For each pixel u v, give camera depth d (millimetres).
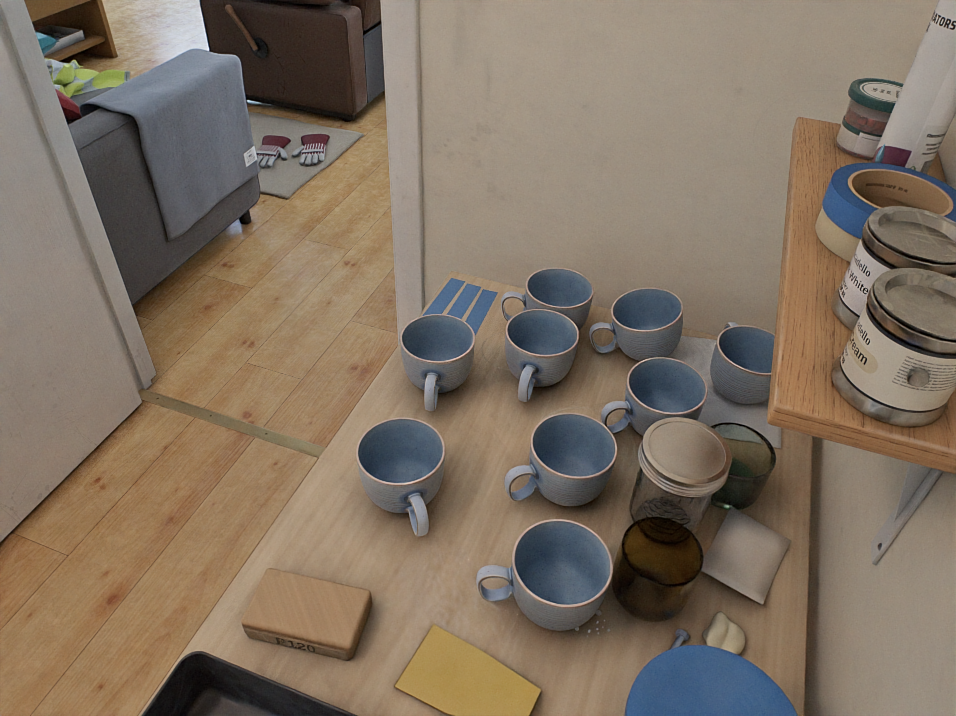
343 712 579
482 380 965
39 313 1569
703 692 566
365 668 668
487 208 1199
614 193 1101
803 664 686
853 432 457
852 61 878
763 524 806
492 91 1067
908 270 455
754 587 738
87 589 1557
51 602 1530
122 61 3860
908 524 586
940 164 739
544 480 772
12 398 1558
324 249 2572
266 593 692
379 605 716
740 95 949
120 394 1879
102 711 1368
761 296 1123
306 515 793
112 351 1812
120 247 2036
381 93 3642
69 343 1672
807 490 844
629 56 968
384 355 2161
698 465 708
